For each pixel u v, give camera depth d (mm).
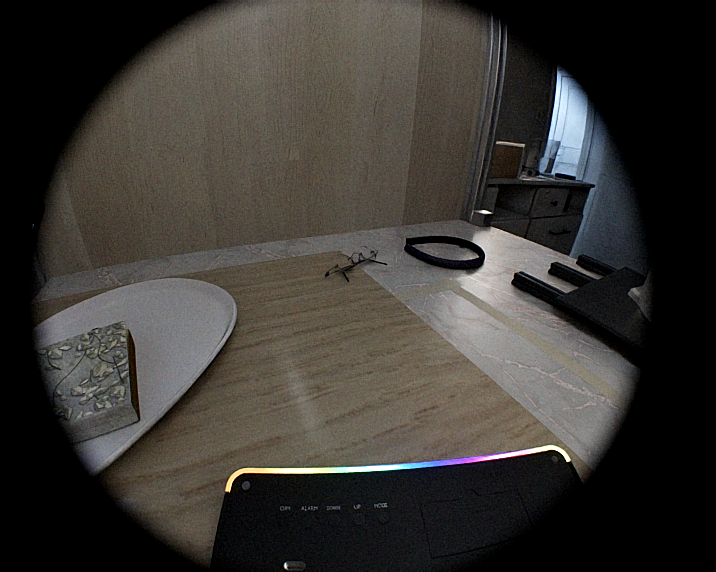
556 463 140
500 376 254
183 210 470
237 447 187
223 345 256
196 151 436
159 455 176
